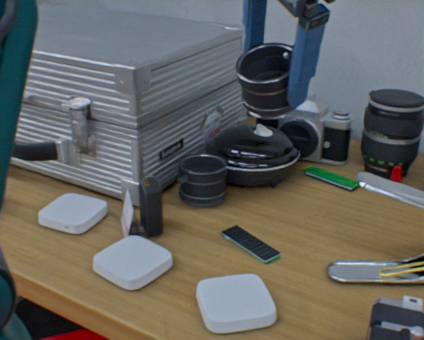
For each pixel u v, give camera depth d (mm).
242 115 868
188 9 977
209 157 706
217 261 575
